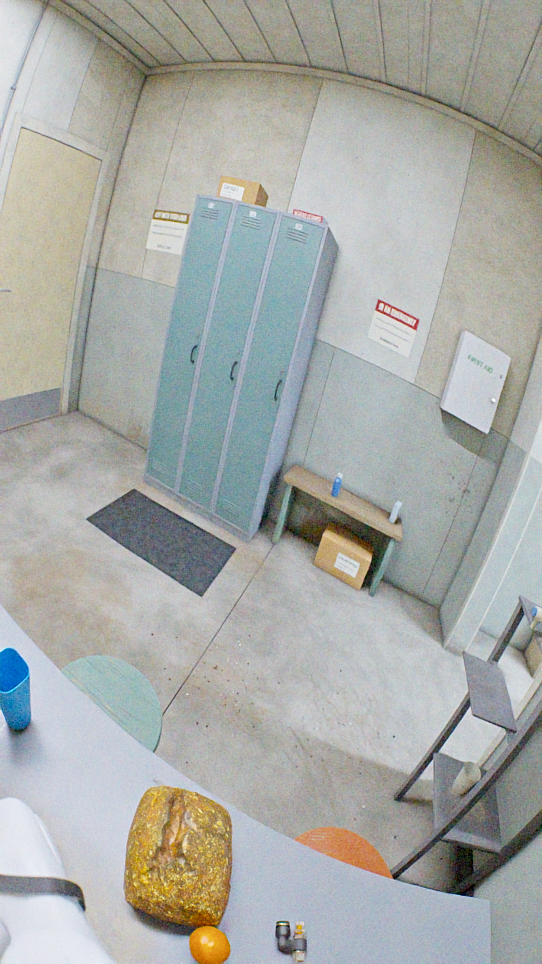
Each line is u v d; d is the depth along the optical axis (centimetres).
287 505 262.6
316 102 206.4
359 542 265.2
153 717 82.6
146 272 284.0
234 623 190.6
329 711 161.0
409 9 107.7
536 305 192.9
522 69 102.4
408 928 34.5
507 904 64.4
